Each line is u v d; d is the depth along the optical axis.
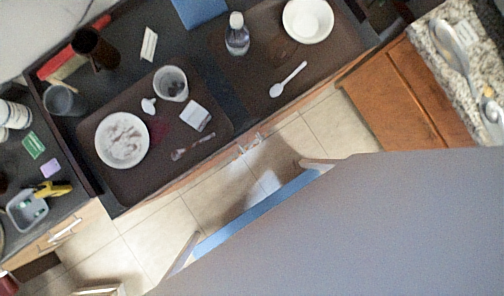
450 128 1.066
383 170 0.616
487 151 0.386
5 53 0.731
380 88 1.366
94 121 0.859
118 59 0.848
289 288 0.407
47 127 0.904
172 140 0.859
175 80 0.845
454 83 0.911
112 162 0.844
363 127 1.818
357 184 0.642
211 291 0.588
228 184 1.805
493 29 0.918
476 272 0.220
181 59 0.859
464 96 0.910
